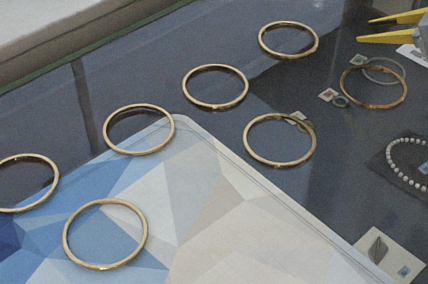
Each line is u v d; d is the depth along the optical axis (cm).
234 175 51.2
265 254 45.4
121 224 47.3
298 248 45.8
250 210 48.4
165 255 45.3
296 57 63.2
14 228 47.0
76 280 43.6
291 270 44.4
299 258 45.1
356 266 44.6
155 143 53.9
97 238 46.4
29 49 62.5
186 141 54.1
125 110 56.9
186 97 58.6
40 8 64.7
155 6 72.0
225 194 49.6
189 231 46.9
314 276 44.0
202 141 54.1
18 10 64.4
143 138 54.3
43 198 48.5
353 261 45.0
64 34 64.9
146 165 51.9
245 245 46.0
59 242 46.1
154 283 43.5
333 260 45.0
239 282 43.6
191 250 45.6
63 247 45.2
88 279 43.7
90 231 46.8
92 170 51.5
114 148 52.8
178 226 47.2
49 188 50.0
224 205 48.8
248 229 47.1
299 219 47.8
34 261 44.8
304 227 47.2
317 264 44.8
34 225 47.2
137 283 43.5
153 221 47.6
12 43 60.5
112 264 44.1
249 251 45.6
